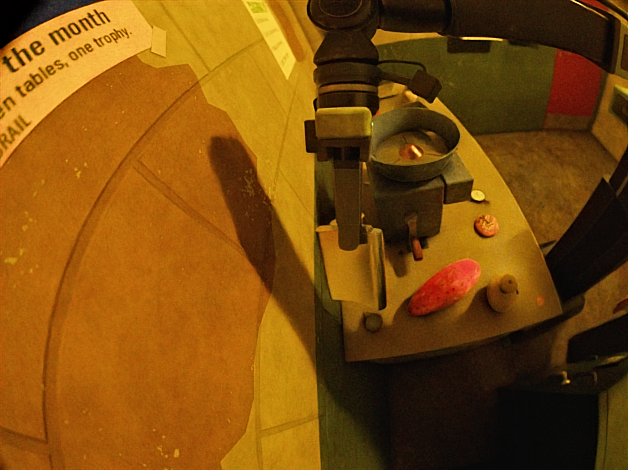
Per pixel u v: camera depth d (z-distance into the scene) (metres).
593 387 0.284
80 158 0.075
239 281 0.236
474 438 0.880
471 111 1.568
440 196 0.452
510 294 0.397
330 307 0.517
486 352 1.082
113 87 0.086
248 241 0.266
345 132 0.169
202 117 0.201
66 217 0.069
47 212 0.055
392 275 0.582
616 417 0.157
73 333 0.066
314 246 0.495
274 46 0.458
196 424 0.132
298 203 0.451
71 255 0.073
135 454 0.073
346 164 0.206
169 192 0.158
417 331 0.499
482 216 0.542
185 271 0.167
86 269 0.083
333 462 0.334
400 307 0.538
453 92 1.432
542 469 0.356
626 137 0.697
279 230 0.352
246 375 0.209
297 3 0.832
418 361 1.212
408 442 1.007
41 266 0.051
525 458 0.505
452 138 0.407
